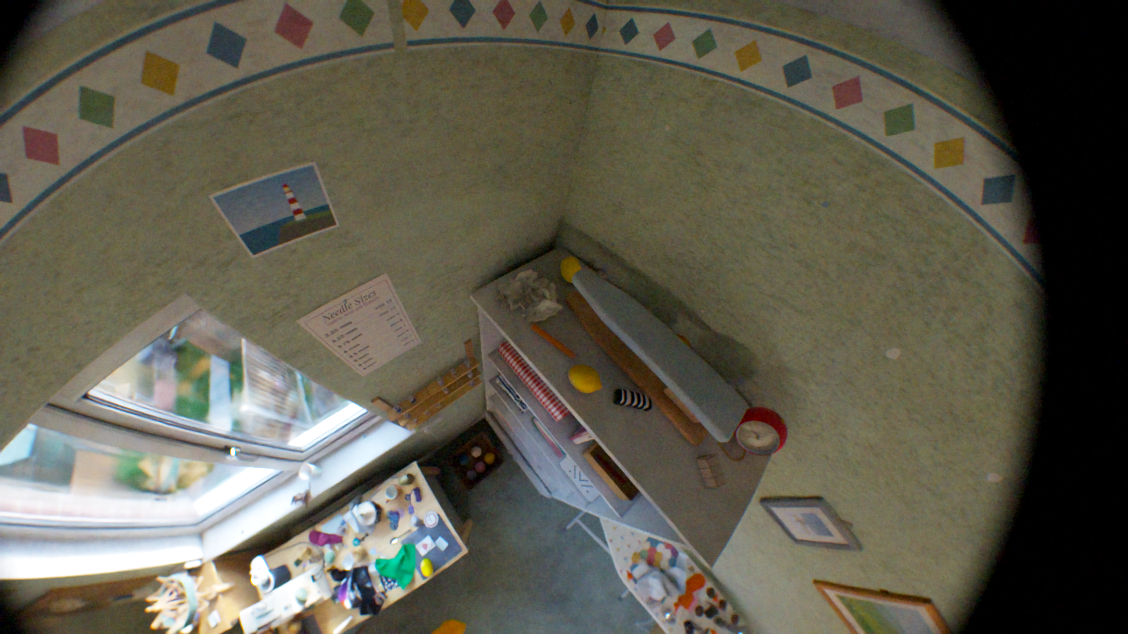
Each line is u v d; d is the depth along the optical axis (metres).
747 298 0.388
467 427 2.078
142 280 0.202
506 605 1.386
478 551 1.602
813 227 0.245
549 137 0.465
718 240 0.389
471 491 1.850
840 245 0.222
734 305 0.417
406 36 0.217
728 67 0.226
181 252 0.222
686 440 0.427
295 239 0.319
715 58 0.231
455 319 0.766
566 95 0.404
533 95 0.371
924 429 0.158
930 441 0.150
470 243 0.568
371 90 0.245
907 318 0.166
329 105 0.231
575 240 0.719
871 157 0.145
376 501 1.211
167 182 0.170
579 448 0.768
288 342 0.434
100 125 0.095
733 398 0.375
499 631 1.284
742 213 0.329
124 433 0.367
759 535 0.553
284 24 0.146
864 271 0.204
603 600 1.365
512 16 0.250
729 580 0.767
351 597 0.885
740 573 0.687
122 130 0.112
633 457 0.418
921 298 0.144
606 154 0.486
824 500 0.342
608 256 0.647
